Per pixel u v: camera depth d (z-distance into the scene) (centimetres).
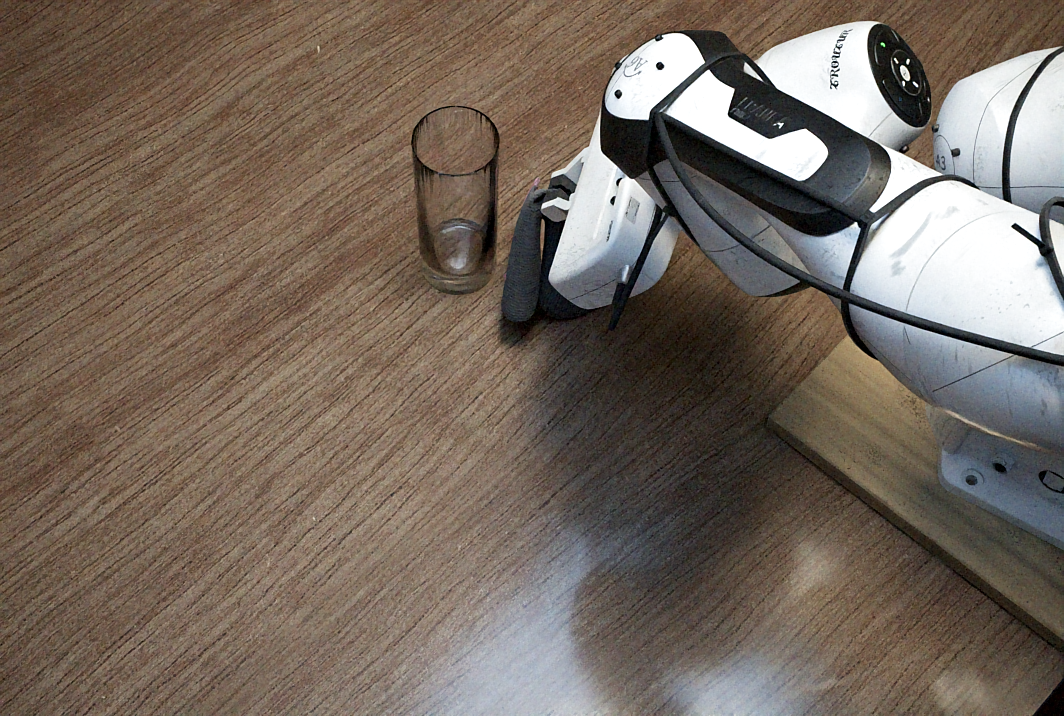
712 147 111.3
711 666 142.6
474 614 144.4
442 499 149.2
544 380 154.7
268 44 171.7
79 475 149.9
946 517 146.9
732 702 141.2
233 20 173.1
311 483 149.8
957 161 119.9
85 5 173.7
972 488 147.3
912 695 141.6
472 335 156.7
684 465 151.0
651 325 157.4
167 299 158.1
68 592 144.9
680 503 149.3
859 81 122.9
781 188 106.9
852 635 143.9
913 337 100.2
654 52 119.8
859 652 143.3
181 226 161.8
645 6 174.5
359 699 140.9
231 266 159.8
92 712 140.2
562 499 149.3
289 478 150.0
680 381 154.8
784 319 157.9
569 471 150.6
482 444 151.7
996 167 118.0
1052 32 173.5
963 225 100.6
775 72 127.4
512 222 162.4
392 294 158.6
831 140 106.6
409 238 161.4
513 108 168.5
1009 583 144.2
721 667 142.5
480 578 145.9
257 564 146.3
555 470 150.6
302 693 141.1
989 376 95.2
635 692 141.5
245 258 160.2
